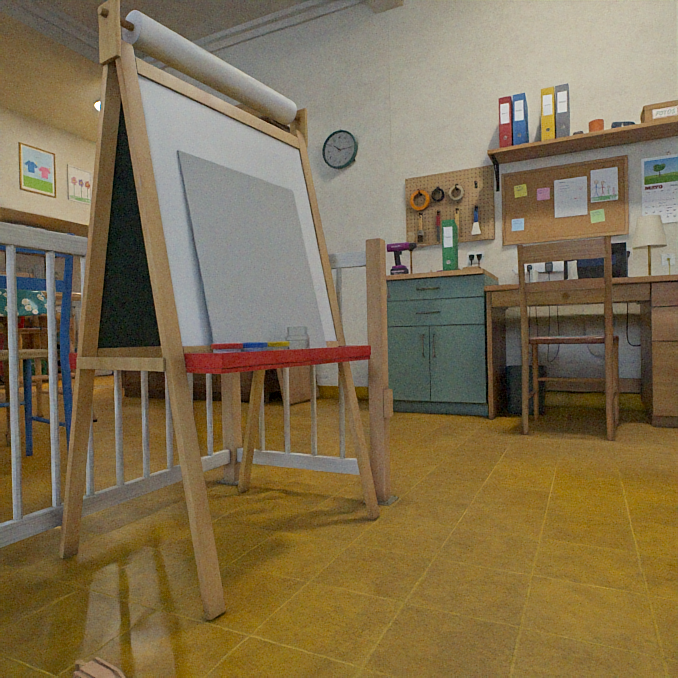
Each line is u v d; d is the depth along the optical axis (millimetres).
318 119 4030
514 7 3382
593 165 3183
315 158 4048
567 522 1305
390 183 3779
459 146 3554
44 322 6496
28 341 6578
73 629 868
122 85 990
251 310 1127
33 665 774
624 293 2566
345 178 3937
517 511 1392
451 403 3097
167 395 1476
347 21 3907
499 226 3447
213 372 916
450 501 1488
